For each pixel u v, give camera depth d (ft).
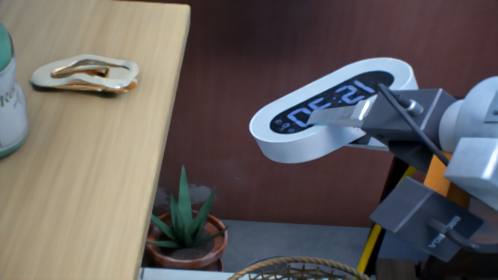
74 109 1.688
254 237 6.705
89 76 1.711
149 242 5.590
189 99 5.749
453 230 1.837
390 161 6.193
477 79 5.505
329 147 2.341
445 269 3.623
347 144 2.425
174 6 2.043
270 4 5.072
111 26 1.951
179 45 1.905
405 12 5.086
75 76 1.713
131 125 1.657
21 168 1.536
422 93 2.010
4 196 1.474
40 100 1.705
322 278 3.231
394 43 5.284
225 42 5.326
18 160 1.553
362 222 6.811
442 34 5.213
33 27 1.927
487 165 1.719
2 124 1.487
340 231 6.817
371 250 5.006
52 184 1.506
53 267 1.349
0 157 1.544
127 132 1.638
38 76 1.743
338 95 2.445
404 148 2.044
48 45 1.871
